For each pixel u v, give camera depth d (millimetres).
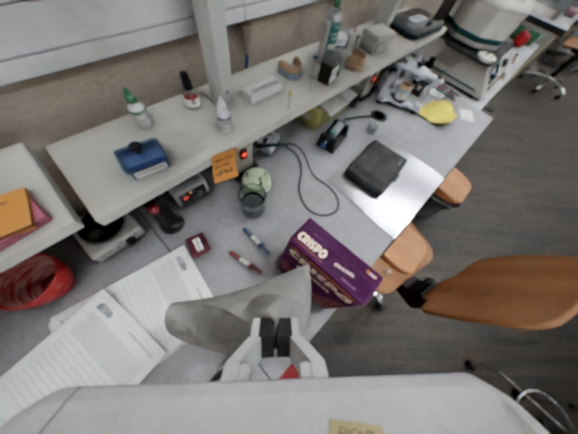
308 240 336
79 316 424
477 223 1707
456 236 1624
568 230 1796
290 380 87
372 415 75
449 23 955
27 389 371
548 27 1415
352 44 669
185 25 355
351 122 813
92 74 358
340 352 1175
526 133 2374
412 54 1066
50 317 423
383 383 86
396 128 830
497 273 661
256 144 639
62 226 289
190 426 71
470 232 1658
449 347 1258
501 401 79
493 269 686
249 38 470
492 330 1335
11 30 242
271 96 502
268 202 606
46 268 437
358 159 688
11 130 337
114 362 401
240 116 458
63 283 404
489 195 1866
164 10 323
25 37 252
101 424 71
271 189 628
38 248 286
